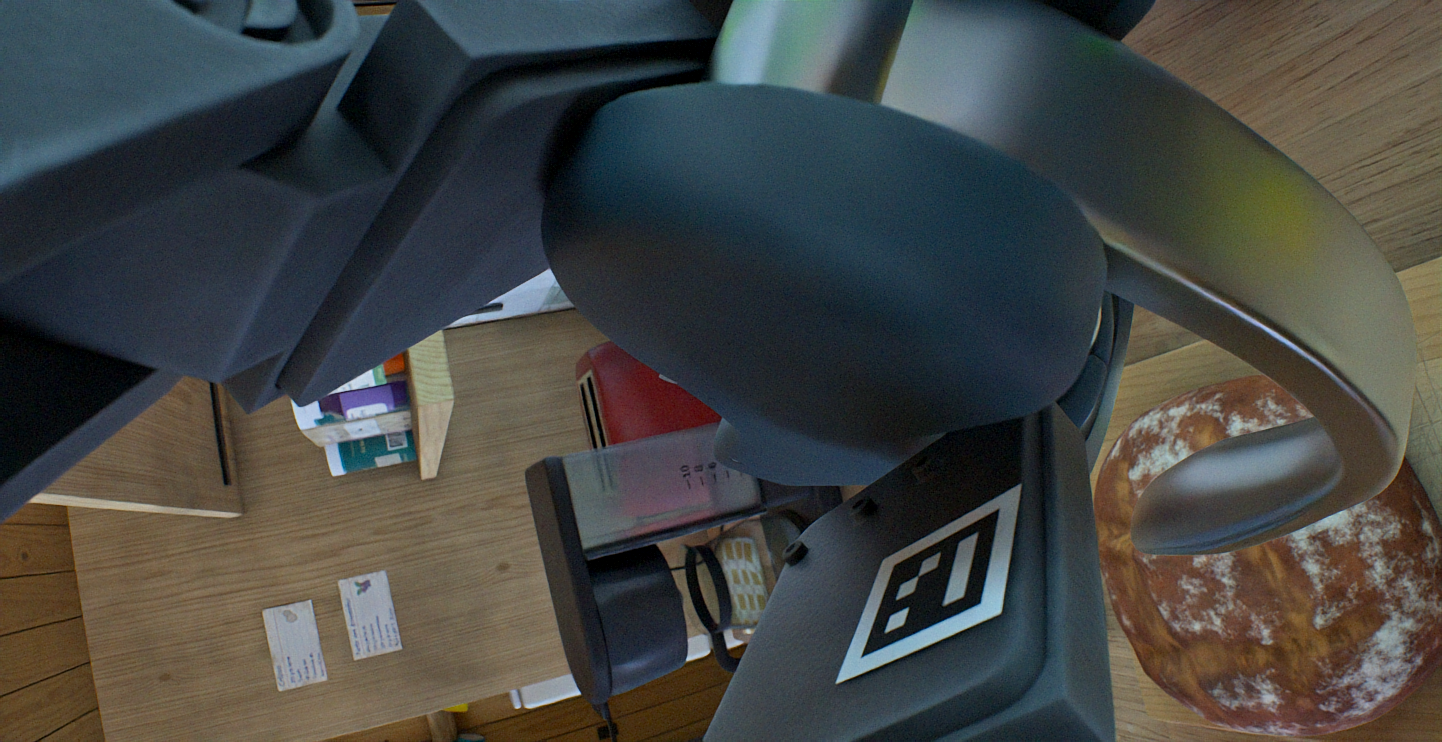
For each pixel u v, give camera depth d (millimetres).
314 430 925
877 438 71
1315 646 327
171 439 842
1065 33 50
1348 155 369
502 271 69
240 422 1182
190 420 939
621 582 835
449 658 1204
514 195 53
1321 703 328
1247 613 349
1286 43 388
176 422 875
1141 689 526
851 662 53
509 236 61
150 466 750
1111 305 94
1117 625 567
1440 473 332
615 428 1121
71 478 553
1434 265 323
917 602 53
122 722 1026
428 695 1180
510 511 1290
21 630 1530
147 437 758
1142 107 51
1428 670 309
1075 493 58
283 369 51
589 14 50
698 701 2400
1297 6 378
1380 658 308
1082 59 50
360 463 1140
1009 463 60
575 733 2261
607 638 804
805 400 66
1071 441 65
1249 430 359
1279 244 53
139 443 729
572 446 1348
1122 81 51
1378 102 350
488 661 1222
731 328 50
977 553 52
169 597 1089
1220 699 368
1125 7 53
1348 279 56
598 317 63
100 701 1022
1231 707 366
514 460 1311
